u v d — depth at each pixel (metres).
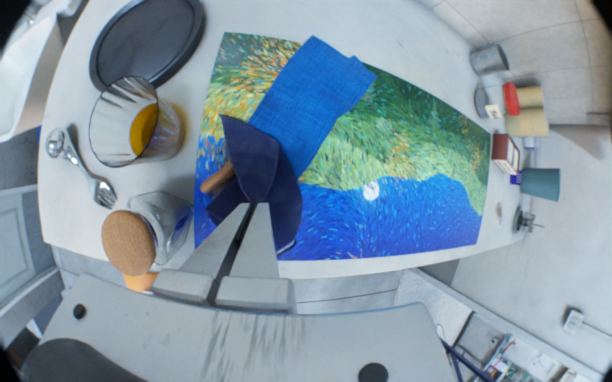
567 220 0.374
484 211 0.396
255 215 0.102
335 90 0.235
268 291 0.056
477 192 0.368
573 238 0.331
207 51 0.185
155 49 0.150
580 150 0.293
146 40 0.142
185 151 0.200
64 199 0.142
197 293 0.053
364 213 0.277
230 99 0.204
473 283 0.852
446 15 0.263
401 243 0.308
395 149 0.278
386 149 0.273
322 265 0.273
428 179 0.307
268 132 0.213
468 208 0.362
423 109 0.285
